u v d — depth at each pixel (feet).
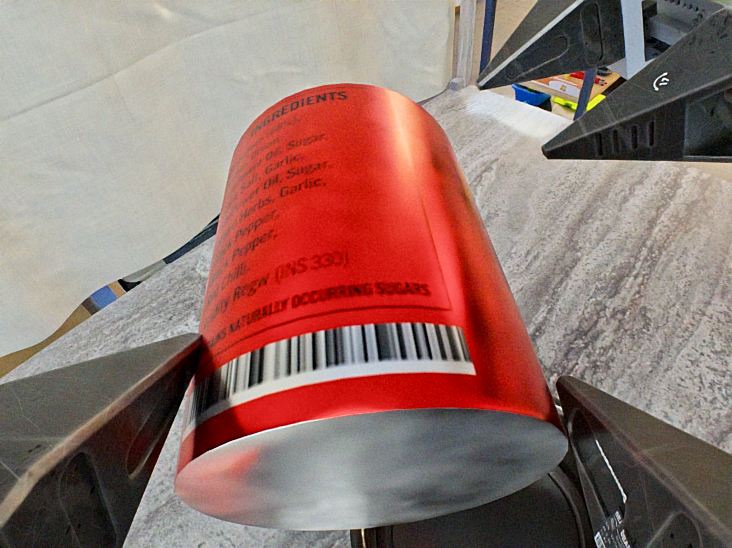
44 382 0.213
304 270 0.282
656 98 0.347
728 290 1.535
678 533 0.181
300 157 0.369
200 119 1.749
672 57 0.354
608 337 1.455
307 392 0.226
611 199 1.911
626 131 0.369
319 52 1.867
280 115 0.433
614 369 1.376
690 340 1.416
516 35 0.528
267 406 0.229
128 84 1.430
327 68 1.940
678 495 0.184
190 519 1.175
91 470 0.186
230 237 0.357
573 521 1.092
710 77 0.321
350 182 0.336
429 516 0.418
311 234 0.303
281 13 1.682
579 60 0.528
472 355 0.249
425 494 0.349
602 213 1.855
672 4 0.536
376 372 0.229
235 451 0.238
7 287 1.437
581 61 0.529
